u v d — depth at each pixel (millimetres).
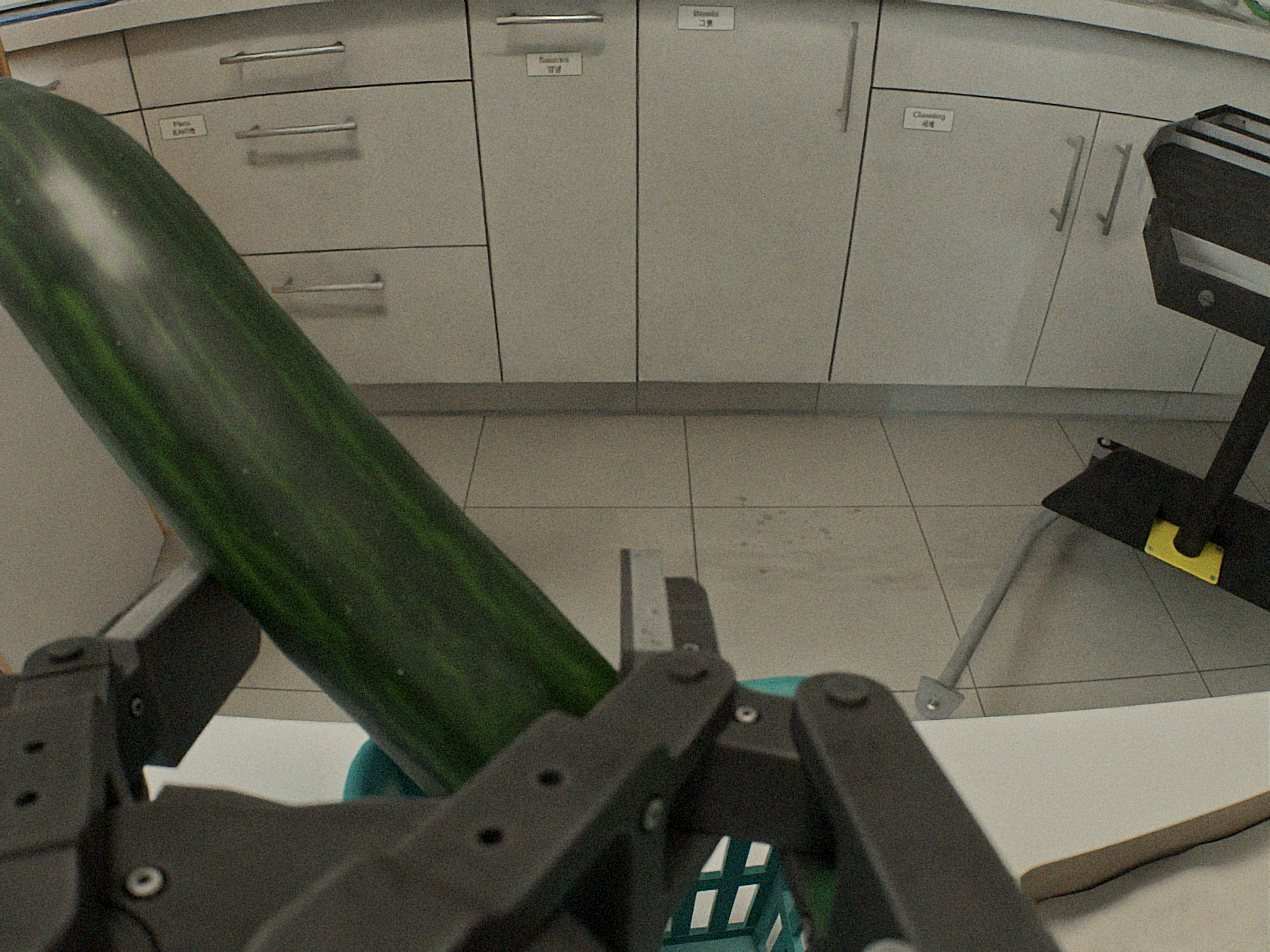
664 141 1277
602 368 1551
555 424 1674
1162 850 212
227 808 77
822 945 83
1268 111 1182
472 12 1144
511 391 1661
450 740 119
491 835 68
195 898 64
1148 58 1149
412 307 1465
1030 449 1616
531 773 74
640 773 77
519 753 77
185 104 1216
